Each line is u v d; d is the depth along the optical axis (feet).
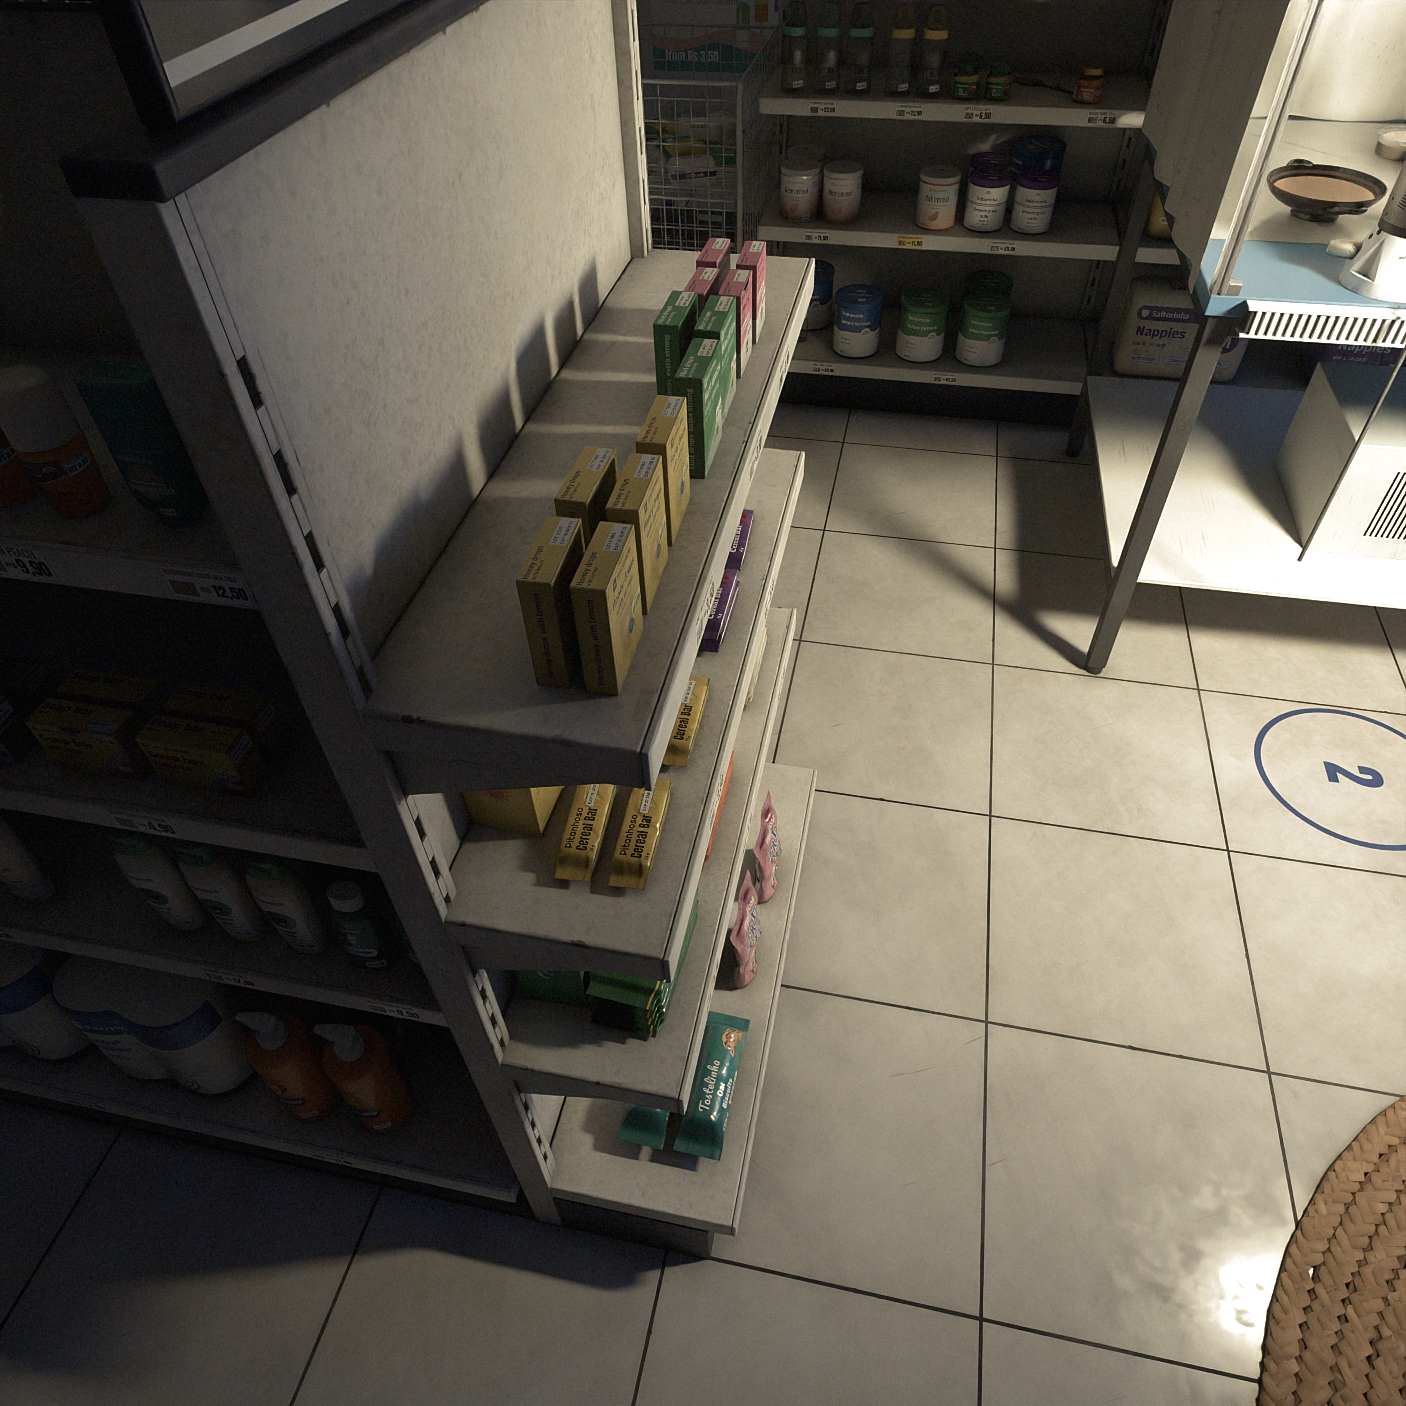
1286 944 5.273
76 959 4.080
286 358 1.719
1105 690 6.615
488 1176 4.067
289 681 3.235
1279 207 5.604
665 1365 4.014
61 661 3.327
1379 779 6.034
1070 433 8.504
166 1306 4.201
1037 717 6.458
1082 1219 4.359
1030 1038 4.941
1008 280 8.800
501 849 2.748
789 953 5.301
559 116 2.773
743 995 4.602
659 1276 4.239
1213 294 4.845
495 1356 4.049
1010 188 8.326
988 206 7.981
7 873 3.622
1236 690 6.589
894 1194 4.447
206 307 1.437
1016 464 8.527
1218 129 4.850
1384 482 5.971
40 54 2.380
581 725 1.988
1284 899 5.466
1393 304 4.737
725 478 2.593
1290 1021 4.974
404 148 2.002
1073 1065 4.841
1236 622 7.057
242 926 3.565
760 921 4.875
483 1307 4.172
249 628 3.424
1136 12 7.617
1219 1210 4.372
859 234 8.234
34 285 2.851
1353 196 5.477
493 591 2.289
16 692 3.021
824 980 5.186
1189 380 5.195
